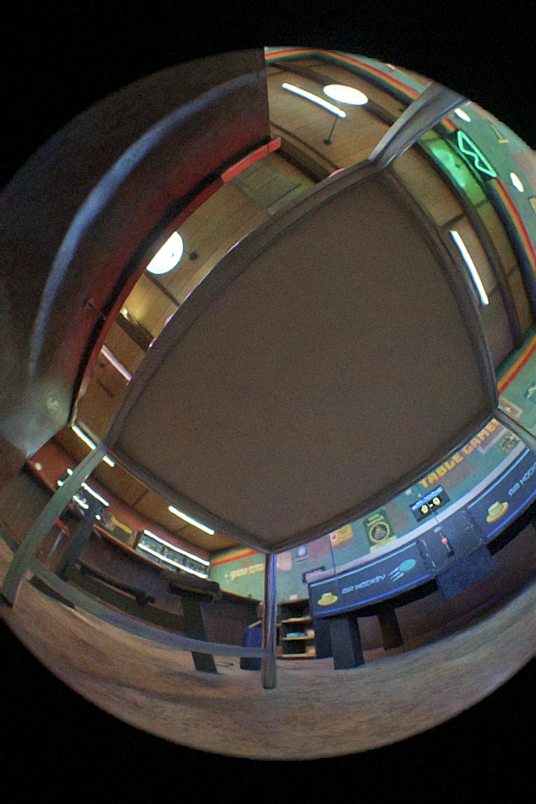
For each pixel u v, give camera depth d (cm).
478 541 66.4
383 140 17.4
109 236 23.6
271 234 37.7
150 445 69.0
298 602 205.6
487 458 196.1
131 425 65.0
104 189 12.9
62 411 50.2
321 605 103.2
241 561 396.1
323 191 33.0
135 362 247.1
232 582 358.1
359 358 56.0
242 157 26.8
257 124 17.5
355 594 96.3
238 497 81.1
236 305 49.3
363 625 157.4
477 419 64.8
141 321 222.9
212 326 51.5
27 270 10.8
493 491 77.7
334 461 72.7
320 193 33.3
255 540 95.6
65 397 48.0
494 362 249.8
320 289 47.8
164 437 67.2
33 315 18.1
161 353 49.4
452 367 56.8
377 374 58.2
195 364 56.0
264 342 53.9
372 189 33.9
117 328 223.4
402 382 59.3
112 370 250.1
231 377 58.0
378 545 240.0
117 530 328.8
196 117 9.5
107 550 167.2
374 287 47.2
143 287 203.4
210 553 485.7
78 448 322.1
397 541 106.8
